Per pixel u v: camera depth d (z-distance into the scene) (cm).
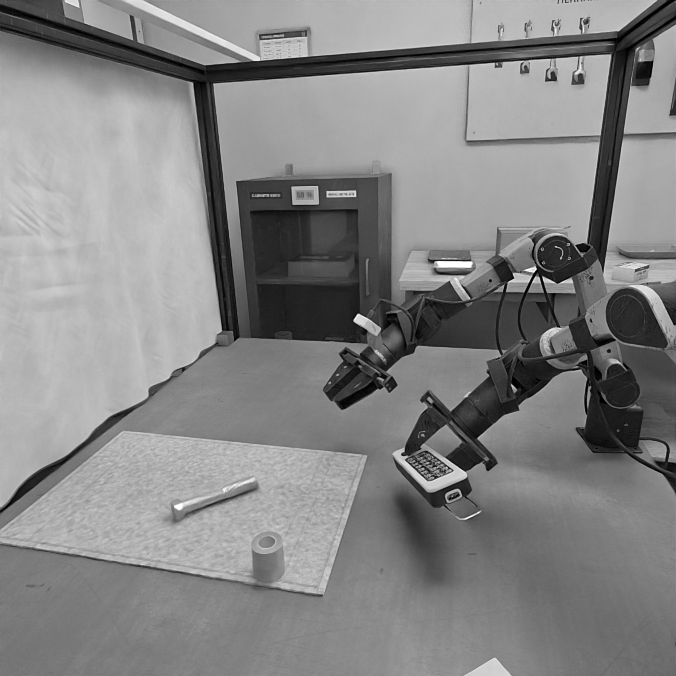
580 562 68.7
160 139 124.6
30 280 88.0
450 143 213.0
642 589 64.2
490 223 220.3
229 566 69.6
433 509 80.0
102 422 110.1
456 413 77.3
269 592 65.7
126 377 114.5
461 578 66.8
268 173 233.0
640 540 72.2
